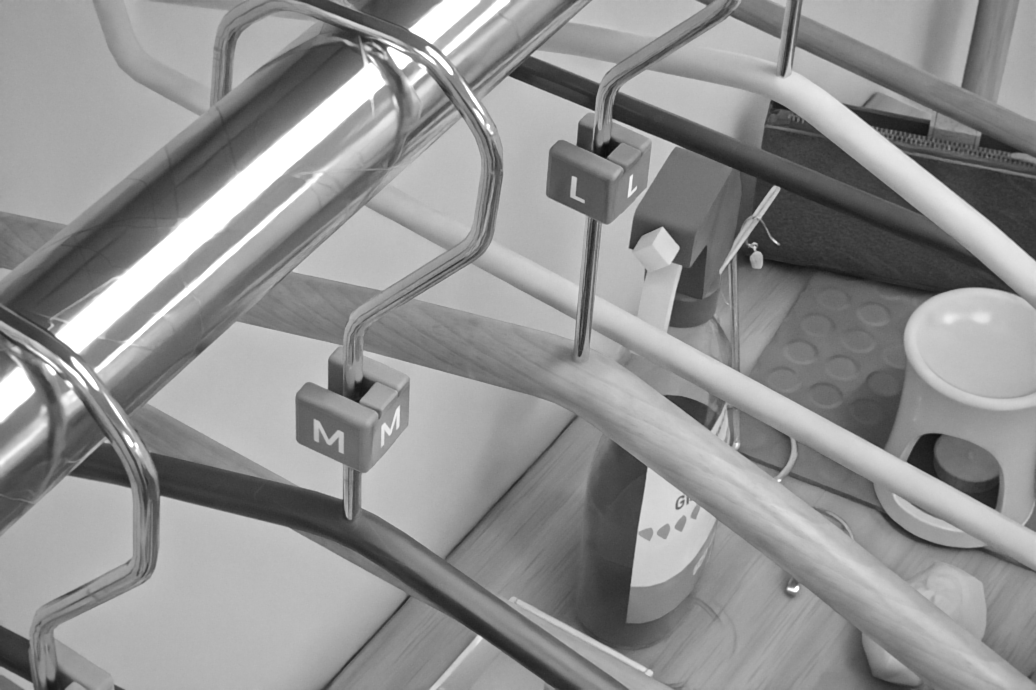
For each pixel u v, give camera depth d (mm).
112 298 328
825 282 1369
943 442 1270
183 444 598
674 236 1014
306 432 419
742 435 1287
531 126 1097
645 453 497
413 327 519
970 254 631
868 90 1484
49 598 914
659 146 1236
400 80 365
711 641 1197
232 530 1018
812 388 1313
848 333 1343
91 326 325
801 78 530
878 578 489
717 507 494
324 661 1158
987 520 567
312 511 441
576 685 432
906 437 1224
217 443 600
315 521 441
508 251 622
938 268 1342
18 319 316
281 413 1010
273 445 1017
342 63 362
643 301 1045
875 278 1369
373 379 418
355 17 363
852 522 1254
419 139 370
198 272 337
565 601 1210
